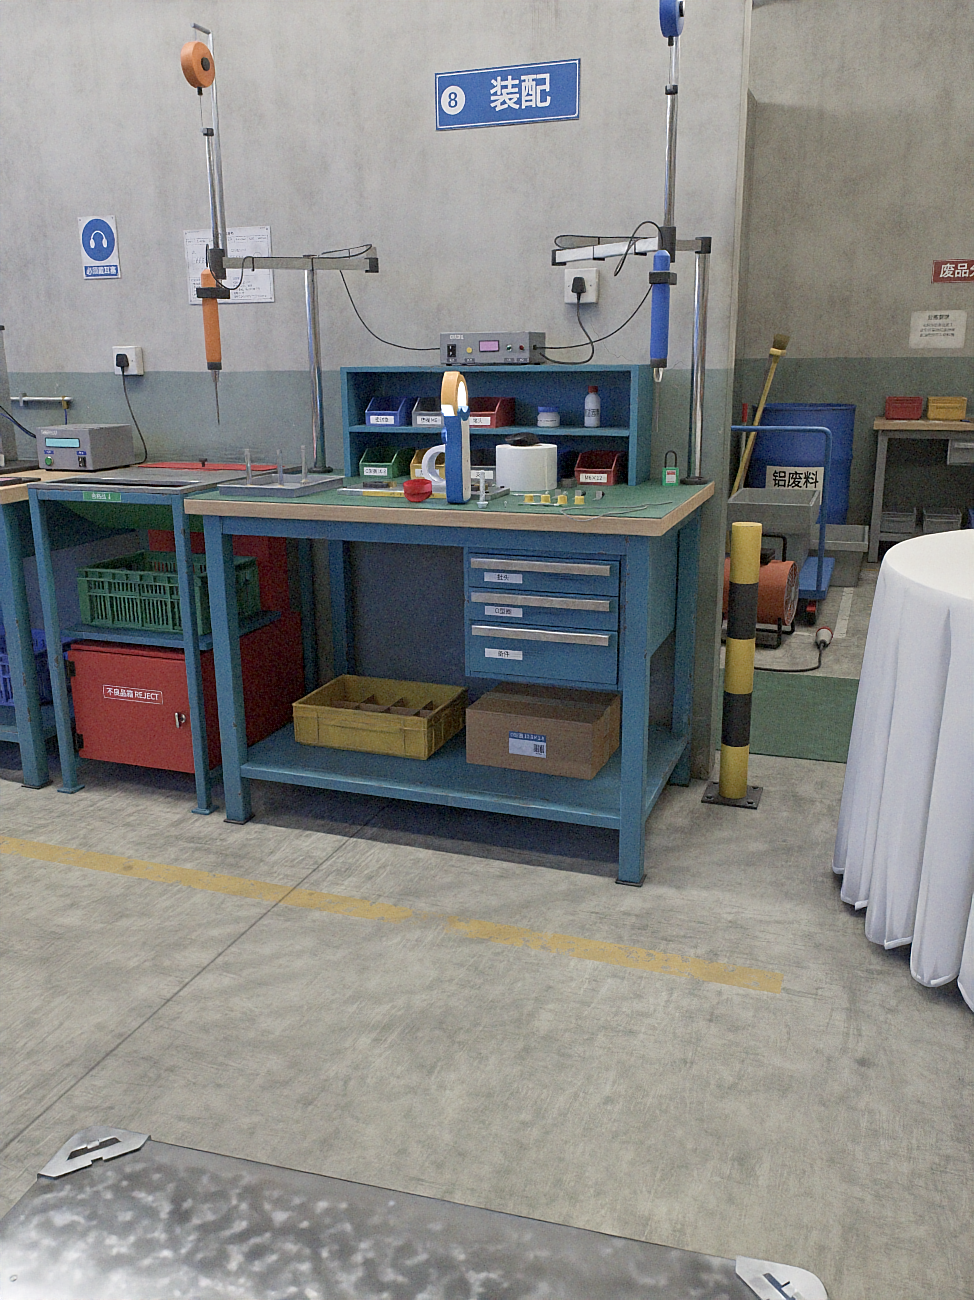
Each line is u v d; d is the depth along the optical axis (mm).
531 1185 1608
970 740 1920
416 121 2930
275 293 3199
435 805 2965
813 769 3192
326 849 2708
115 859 2665
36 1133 1726
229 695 2769
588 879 2540
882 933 2183
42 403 3586
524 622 2451
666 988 2102
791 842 2720
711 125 2683
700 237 2642
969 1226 1524
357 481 2935
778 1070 1859
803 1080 1833
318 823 2858
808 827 2804
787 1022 1991
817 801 2965
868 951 2224
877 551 6250
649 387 2827
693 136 2703
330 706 3131
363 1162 1657
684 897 2451
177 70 3129
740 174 2742
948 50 5960
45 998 2090
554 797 2605
